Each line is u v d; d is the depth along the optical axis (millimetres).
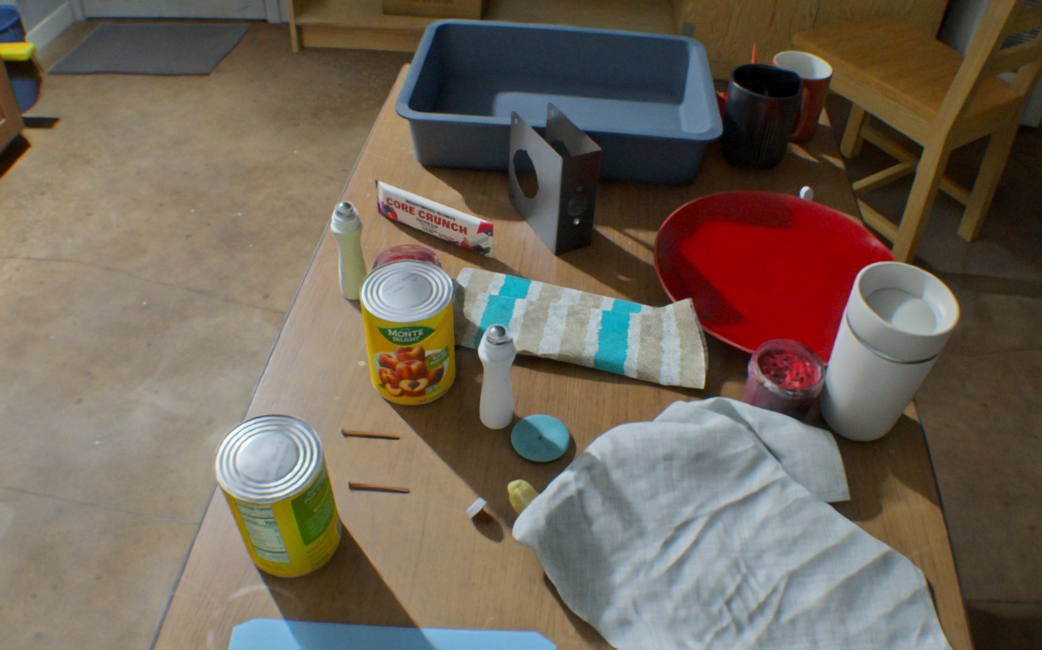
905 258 1987
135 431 1594
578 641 579
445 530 640
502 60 1136
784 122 964
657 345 784
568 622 589
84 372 1697
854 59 1935
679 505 646
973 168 2467
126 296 1873
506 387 685
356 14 2740
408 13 2726
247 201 2153
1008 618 1374
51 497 1466
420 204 874
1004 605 1393
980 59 1611
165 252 1992
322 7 2779
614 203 956
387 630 573
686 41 1101
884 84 1855
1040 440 1680
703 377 753
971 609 1388
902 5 2427
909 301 661
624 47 1114
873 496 678
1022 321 1958
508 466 687
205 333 1800
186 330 1804
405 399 723
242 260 1982
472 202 945
